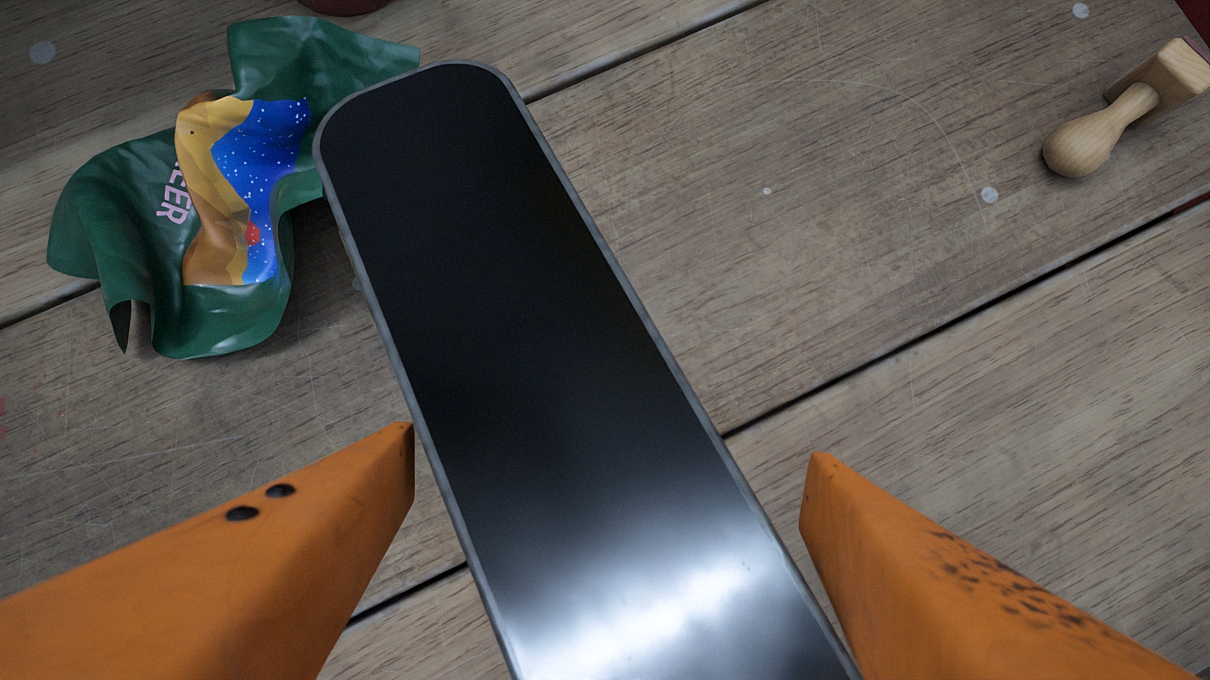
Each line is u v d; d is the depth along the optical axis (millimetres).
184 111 338
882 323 380
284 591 76
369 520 103
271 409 364
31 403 363
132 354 369
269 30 342
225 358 369
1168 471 366
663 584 103
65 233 347
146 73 401
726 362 374
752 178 395
